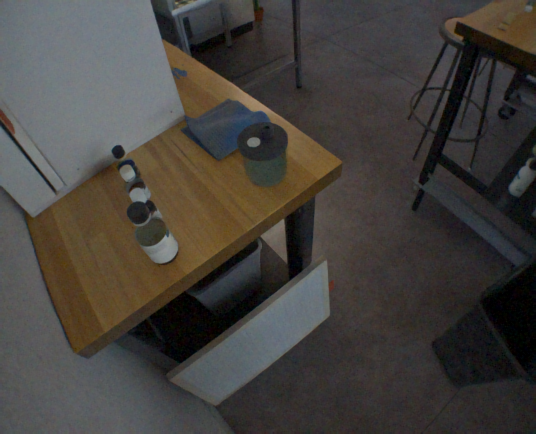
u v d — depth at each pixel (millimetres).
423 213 1609
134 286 539
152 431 538
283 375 1246
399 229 1571
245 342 1021
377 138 1926
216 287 944
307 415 1146
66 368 423
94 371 509
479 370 925
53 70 497
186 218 609
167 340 1117
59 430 309
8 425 255
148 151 720
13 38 423
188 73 888
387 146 1884
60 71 507
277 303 997
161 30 2296
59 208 653
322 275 1089
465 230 1529
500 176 1271
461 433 1029
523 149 1349
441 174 1738
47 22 441
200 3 1396
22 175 572
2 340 323
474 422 1044
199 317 1160
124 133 684
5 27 409
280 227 1638
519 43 778
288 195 619
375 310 1362
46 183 623
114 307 519
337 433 1094
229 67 2492
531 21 853
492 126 1931
